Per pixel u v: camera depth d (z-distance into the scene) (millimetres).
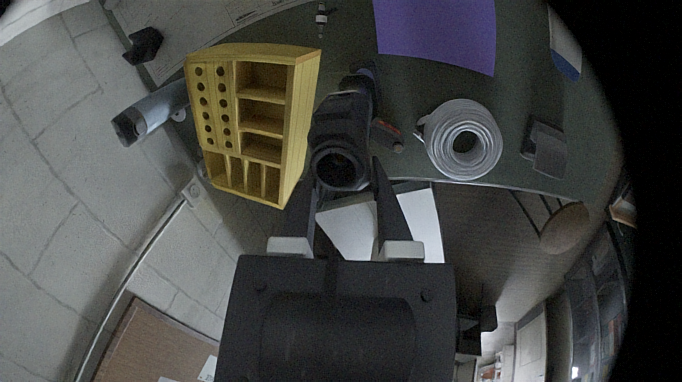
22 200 244
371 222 648
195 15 276
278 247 123
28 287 263
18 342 206
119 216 500
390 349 59
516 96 163
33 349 243
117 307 498
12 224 224
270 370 69
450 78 231
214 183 521
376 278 89
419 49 215
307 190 142
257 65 290
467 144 309
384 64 276
